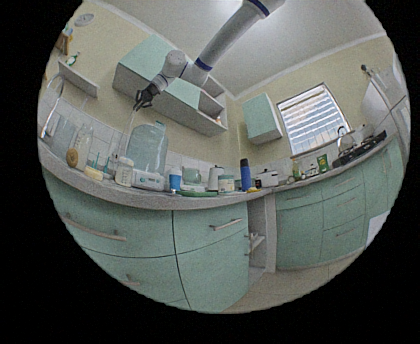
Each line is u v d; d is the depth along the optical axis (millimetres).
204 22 1071
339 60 1040
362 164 350
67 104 226
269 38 1257
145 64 615
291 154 1258
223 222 348
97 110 457
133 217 151
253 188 638
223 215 366
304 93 1434
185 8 859
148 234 152
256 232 590
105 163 427
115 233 82
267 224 646
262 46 1383
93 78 430
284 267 328
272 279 236
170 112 916
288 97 1565
